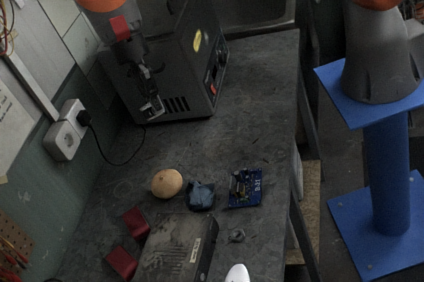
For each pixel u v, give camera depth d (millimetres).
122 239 1195
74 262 1189
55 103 1253
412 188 1984
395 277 1739
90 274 1144
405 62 1260
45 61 1230
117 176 1382
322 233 1988
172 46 1252
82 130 1288
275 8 2080
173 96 1387
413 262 1744
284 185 1157
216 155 1313
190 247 1025
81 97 1370
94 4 895
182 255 1018
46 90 1224
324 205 2090
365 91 1333
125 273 1068
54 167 1223
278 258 1013
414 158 2109
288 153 1231
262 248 1045
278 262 1006
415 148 2149
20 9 1153
